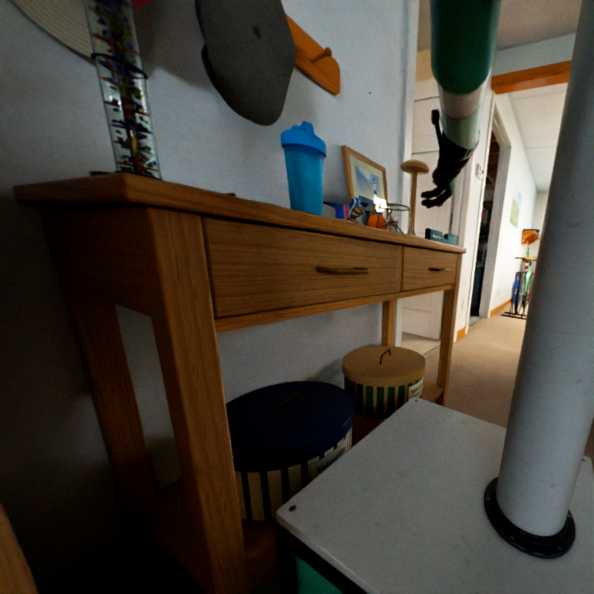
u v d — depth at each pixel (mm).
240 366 741
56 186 305
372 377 895
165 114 523
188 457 339
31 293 425
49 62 403
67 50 415
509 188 3367
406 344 2241
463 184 2093
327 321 1003
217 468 363
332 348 1052
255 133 671
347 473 526
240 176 658
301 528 416
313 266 448
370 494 484
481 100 417
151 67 496
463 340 2492
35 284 426
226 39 507
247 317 369
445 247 900
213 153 602
